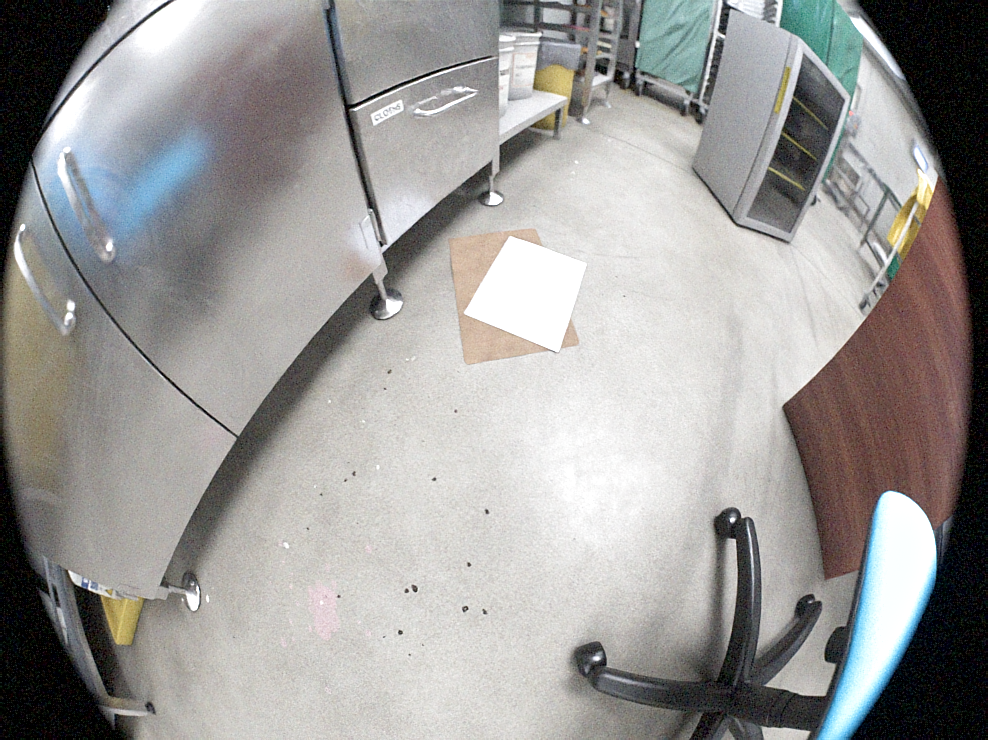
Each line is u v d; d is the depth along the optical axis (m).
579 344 0.671
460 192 0.985
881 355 0.224
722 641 0.336
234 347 0.365
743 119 0.725
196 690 0.232
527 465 0.547
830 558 0.313
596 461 0.544
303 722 0.282
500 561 0.466
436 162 0.601
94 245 0.096
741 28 0.484
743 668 0.235
